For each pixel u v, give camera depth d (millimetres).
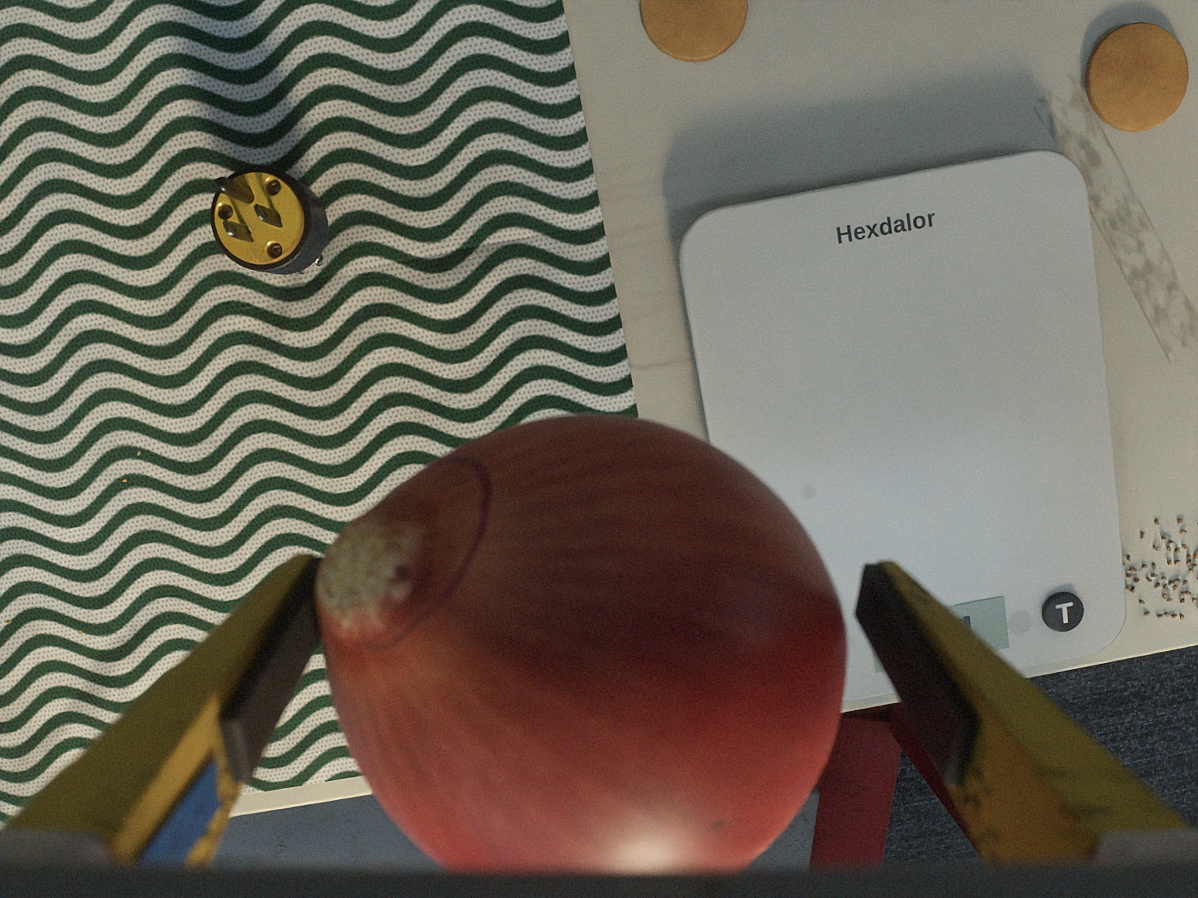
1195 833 59
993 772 77
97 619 356
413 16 318
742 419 326
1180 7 318
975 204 313
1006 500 331
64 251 332
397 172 327
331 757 366
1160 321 337
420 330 337
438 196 329
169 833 67
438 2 317
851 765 1023
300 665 95
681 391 342
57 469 346
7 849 54
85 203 329
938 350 322
